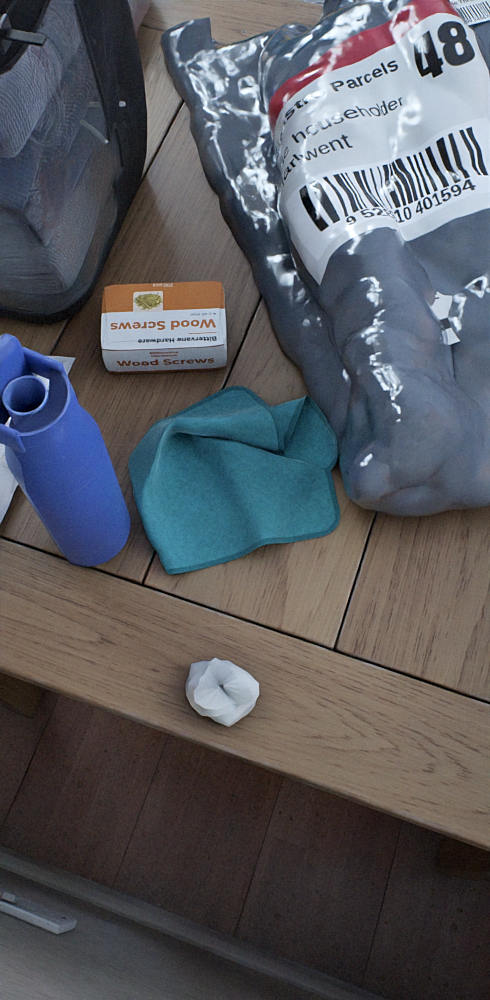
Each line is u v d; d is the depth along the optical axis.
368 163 0.689
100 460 0.539
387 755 0.601
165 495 0.680
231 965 1.039
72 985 0.608
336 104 0.693
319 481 0.687
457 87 0.678
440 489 0.628
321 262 0.673
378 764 0.599
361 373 0.626
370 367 0.619
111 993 0.630
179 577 0.659
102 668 0.629
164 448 0.693
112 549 0.645
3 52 0.499
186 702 0.618
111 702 0.619
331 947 1.212
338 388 0.684
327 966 1.202
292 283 0.748
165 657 0.632
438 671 0.626
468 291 0.671
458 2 0.712
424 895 1.239
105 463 0.552
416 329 0.625
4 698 1.190
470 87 0.678
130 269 0.784
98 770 1.316
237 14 0.929
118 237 0.800
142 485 0.663
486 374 0.667
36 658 0.633
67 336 0.754
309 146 0.694
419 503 0.636
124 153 0.735
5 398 0.480
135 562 0.664
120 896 1.181
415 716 0.612
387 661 0.629
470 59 0.675
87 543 0.611
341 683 0.623
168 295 0.723
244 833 1.276
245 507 0.667
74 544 0.609
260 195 0.795
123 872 1.255
